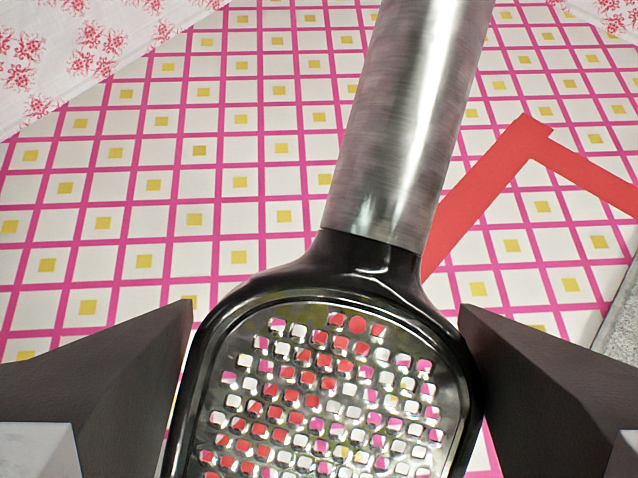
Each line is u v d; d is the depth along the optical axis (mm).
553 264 395
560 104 487
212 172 432
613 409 67
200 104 473
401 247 105
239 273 383
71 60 448
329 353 100
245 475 103
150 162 436
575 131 469
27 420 63
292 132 458
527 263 395
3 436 57
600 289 385
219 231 402
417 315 102
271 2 556
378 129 105
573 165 448
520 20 552
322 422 329
